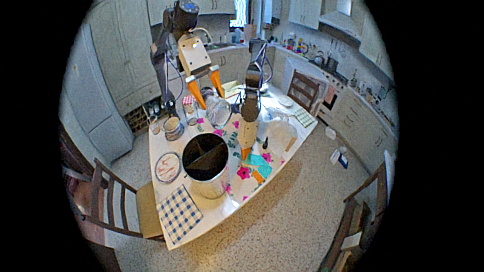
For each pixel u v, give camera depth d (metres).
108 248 0.420
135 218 0.854
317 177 1.183
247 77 0.340
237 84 0.952
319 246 0.647
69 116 0.407
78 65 0.385
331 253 0.461
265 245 0.795
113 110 1.085
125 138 1.302
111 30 0.643
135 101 1.356
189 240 0.321
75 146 0.480
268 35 2.634
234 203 0.420
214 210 0.403
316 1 1.093
